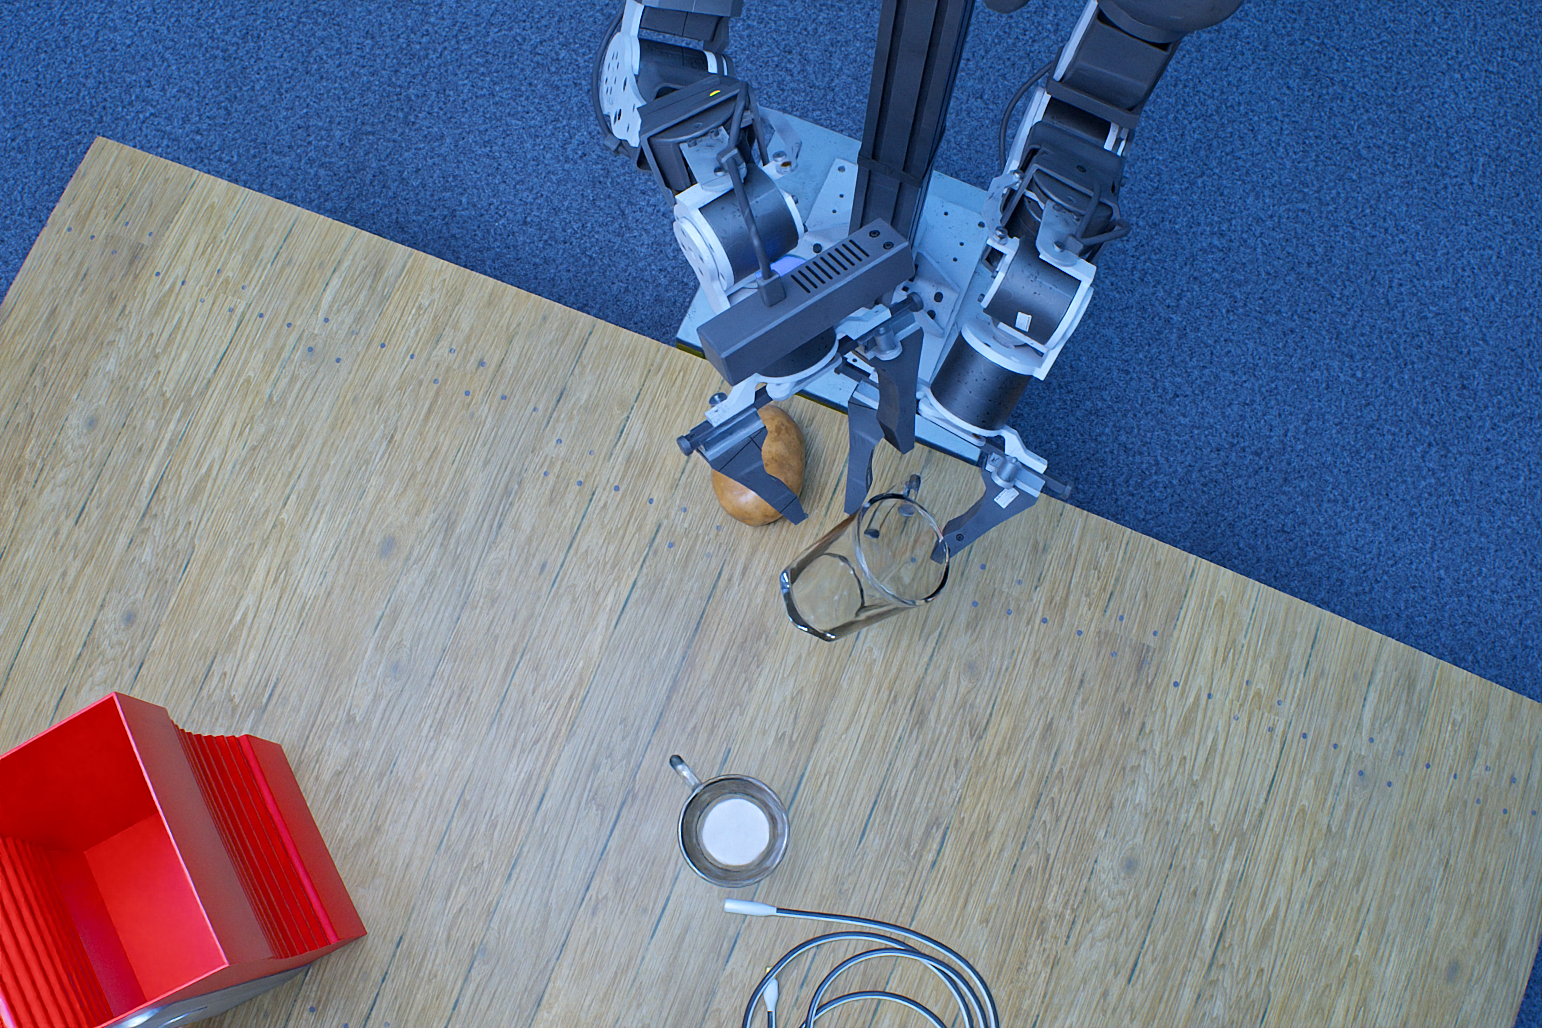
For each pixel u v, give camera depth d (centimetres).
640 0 83.5
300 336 109.1
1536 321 194.8
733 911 96.3
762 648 102.3
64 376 108.3
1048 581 103.6
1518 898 96.4
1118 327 193.7
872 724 100.8
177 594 103.3
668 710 101.1
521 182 199.9
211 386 108.0
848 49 206.2
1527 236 199.0
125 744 79.9
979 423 82.1
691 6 84.0
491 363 108.4
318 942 87.1
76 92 206.0
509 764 99.9
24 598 103.1
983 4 208.8
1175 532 185.5
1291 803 98.9
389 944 96.3
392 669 101.8
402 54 206.4
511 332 109.1
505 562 104.0
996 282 77.9
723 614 103.0
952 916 97.0
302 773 99.6
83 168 113.9
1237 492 187.1
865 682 101.6
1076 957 96.0
